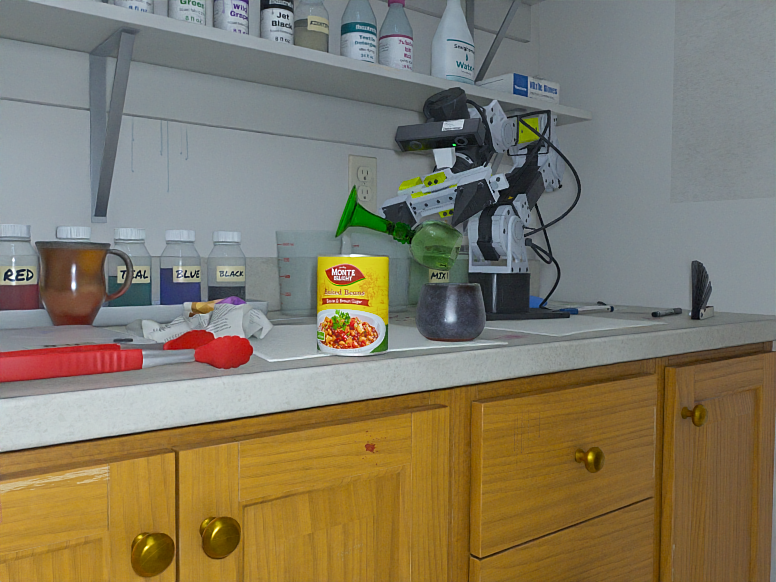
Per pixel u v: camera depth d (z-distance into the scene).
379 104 1.420
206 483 0.605
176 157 1.187
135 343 0.655
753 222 1.341
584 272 1.648
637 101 1.531
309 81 1.239
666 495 1.085
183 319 0.781
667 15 1.472
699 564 1.142
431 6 1.496
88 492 0.545
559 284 1.706
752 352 1.265
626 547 1.004
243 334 0.766
